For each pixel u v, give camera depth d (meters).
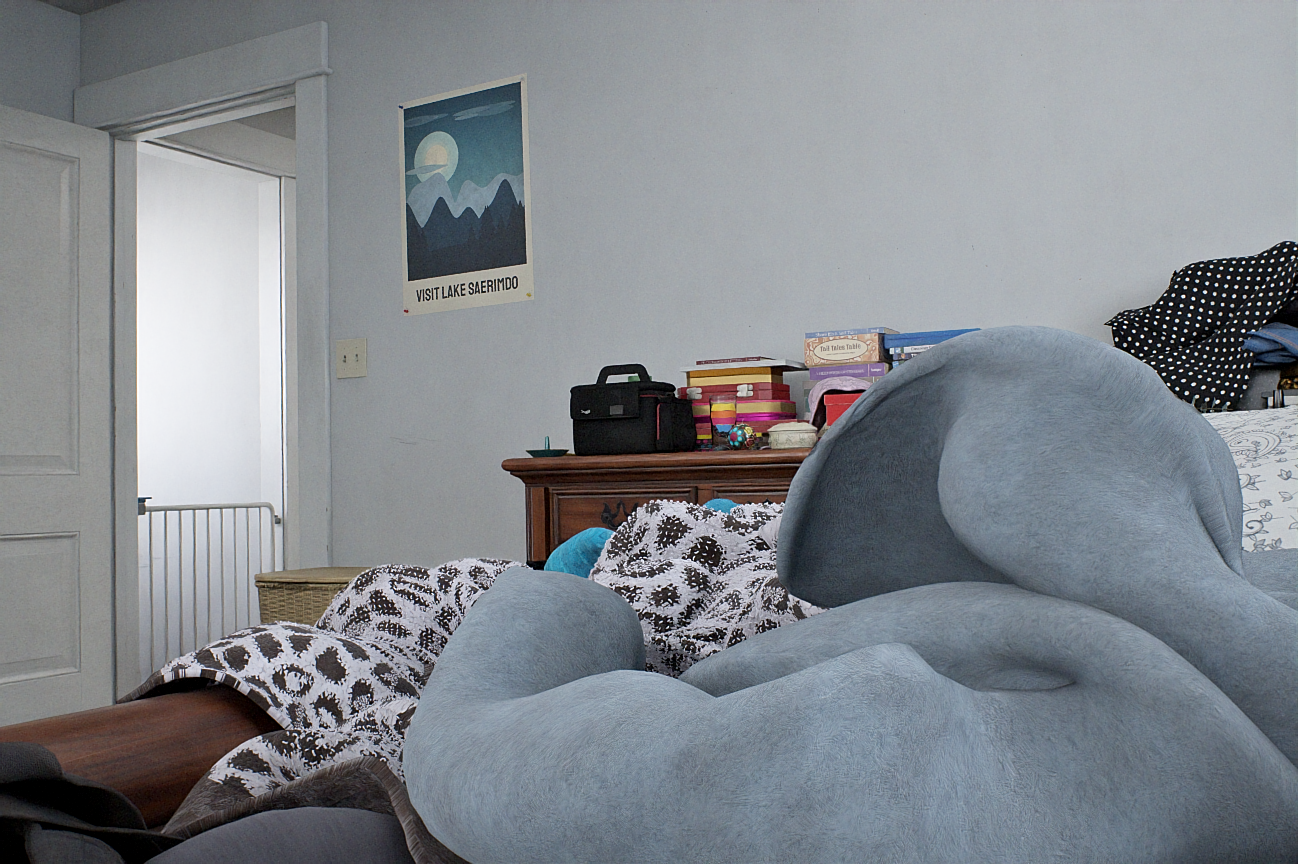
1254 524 0.564
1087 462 0.374
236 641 0.800
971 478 0.386
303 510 3.652
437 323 3.455
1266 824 0.325
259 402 5.111
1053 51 2.660
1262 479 0.594
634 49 3.169
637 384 2.618
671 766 0.299
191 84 3.929
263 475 5.062
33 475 3.853
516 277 3.328
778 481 2.460
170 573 5.346
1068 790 0.332
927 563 0.509
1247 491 0.588
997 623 0.371
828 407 2.468
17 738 0.643
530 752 0.324
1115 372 0.378
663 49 3.128
